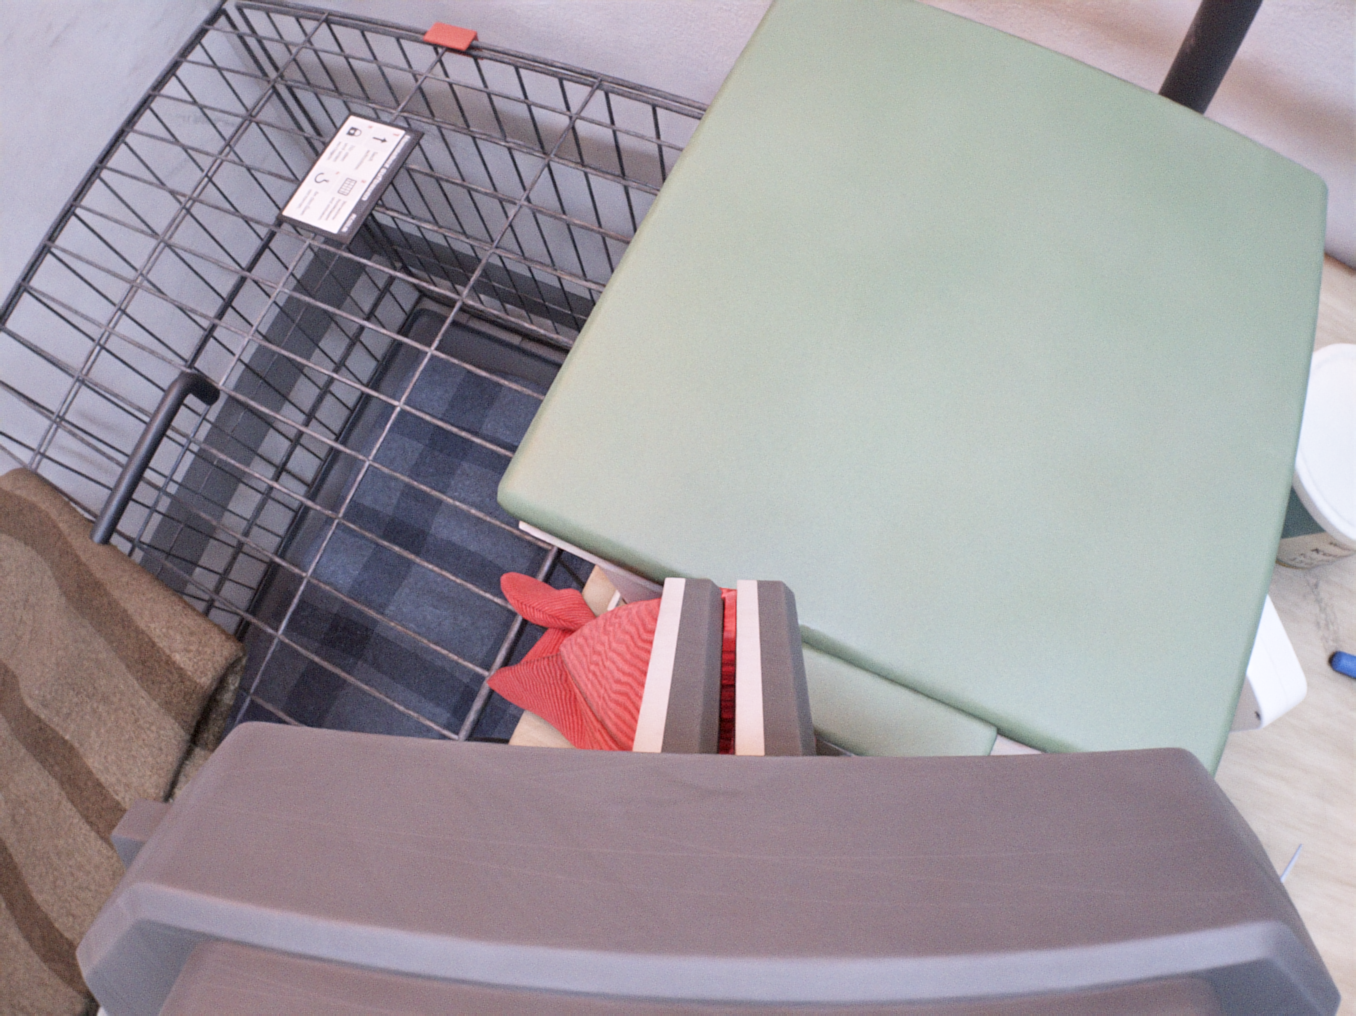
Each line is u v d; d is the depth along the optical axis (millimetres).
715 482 219
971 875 62
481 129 800
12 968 411
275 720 1042
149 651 446
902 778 73
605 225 879
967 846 65
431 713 1036
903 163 243
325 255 1151
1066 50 434
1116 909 58
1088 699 197
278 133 960
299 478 1112
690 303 233
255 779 71
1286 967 54
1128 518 209
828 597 209
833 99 251
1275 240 229
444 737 1026
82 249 756
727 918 60
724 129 250
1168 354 220
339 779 72
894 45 256
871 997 55
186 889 59
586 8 580
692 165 247
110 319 568
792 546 213
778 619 125
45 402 783
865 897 61
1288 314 222
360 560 1095
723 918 60
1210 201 234
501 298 1205
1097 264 230
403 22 679
